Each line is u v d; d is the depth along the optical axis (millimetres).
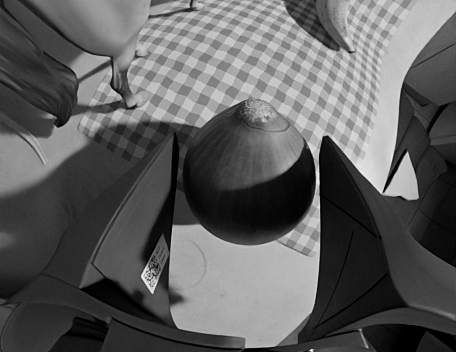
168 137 89
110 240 50
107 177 148
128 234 60
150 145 147
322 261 84
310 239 157
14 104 135
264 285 159
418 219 1010
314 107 151
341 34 124
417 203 728
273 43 146
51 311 108
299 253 159
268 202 79
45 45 133
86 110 141
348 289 55
